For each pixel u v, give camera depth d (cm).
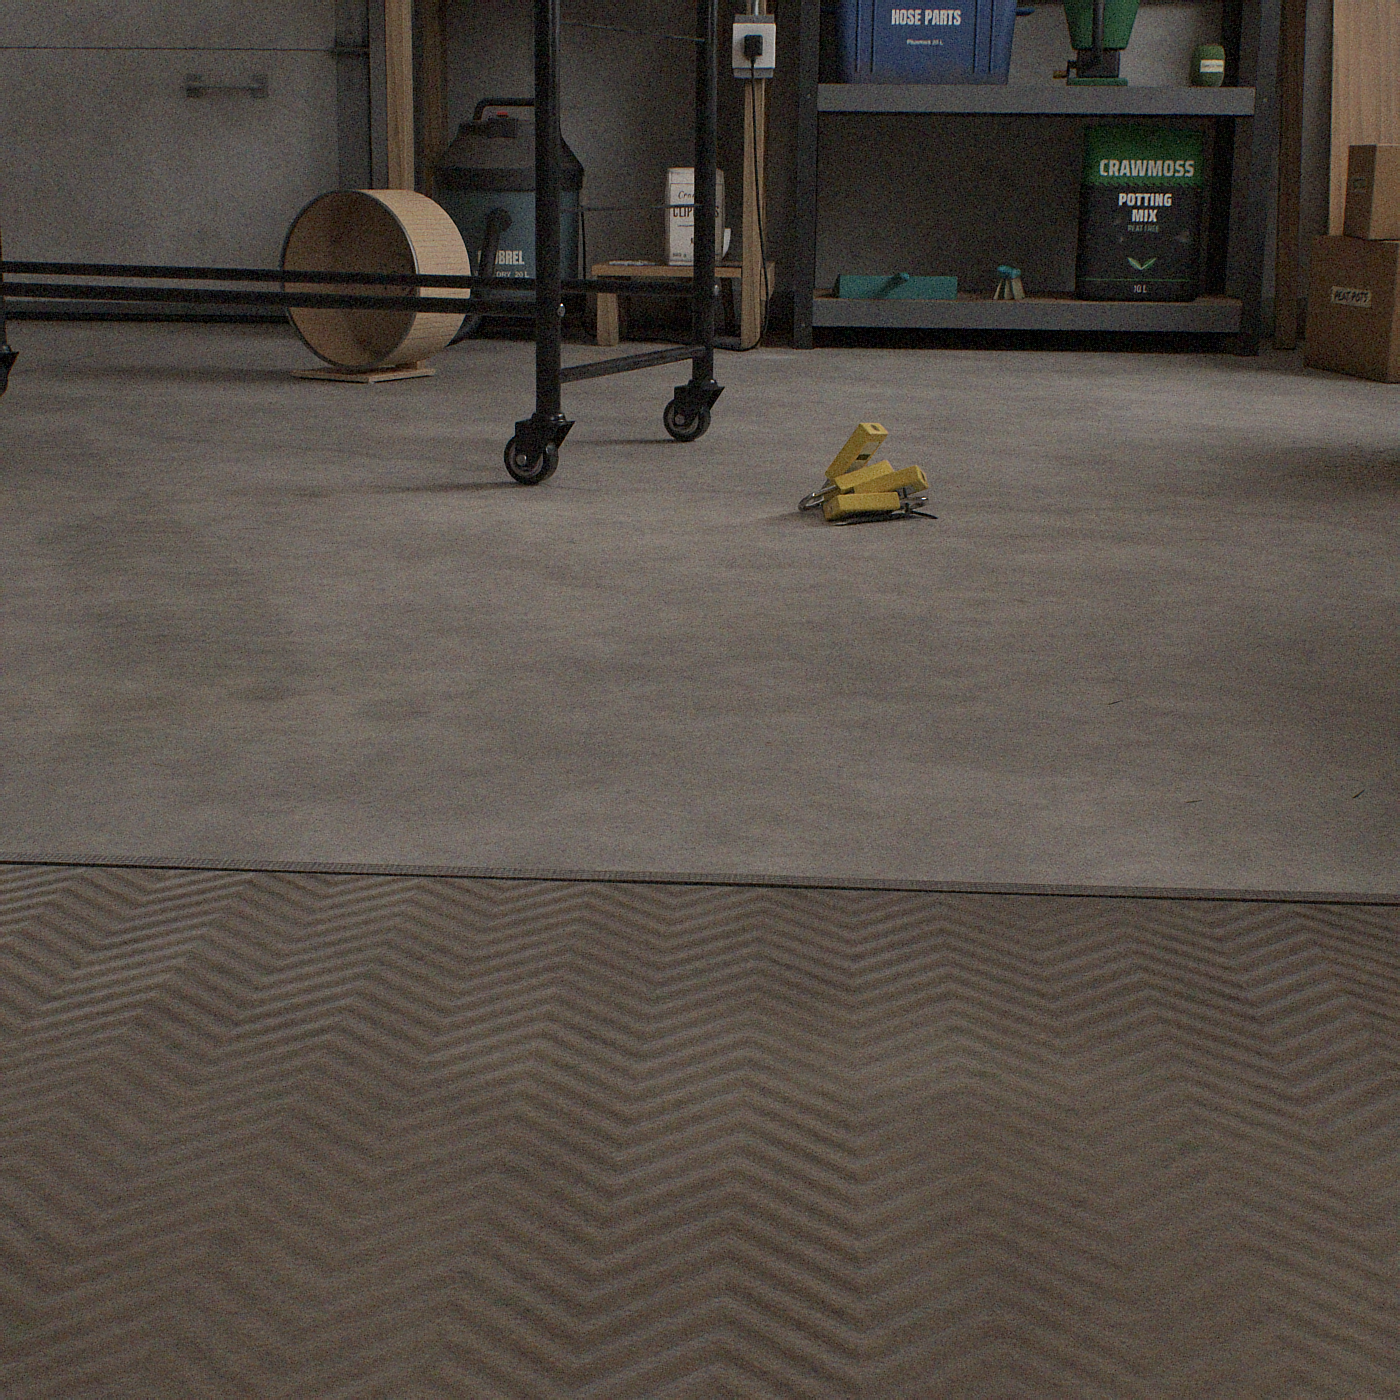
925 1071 95.5
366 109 510.9
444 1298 76.1
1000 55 463.9
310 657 177.2
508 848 128.8
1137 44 501.9
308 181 515.5
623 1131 89.3
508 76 512.4
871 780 143.7
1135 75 503.4
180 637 184.0
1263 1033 100.1
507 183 472.9
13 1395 69.9
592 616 194.1
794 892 118.7
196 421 332.5
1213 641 186.6
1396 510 258.6
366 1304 75.7
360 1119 90.2
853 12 462.7
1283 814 137.1
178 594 201.9
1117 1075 95.3
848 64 465.9
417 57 512.8
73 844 128.7
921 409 358.6
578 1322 74.7
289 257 395.8
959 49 463.8
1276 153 505.2
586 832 132.0
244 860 124.3
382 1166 86.0
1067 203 510.7
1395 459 303.6
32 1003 102.1
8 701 162.0
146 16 509.5
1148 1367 72.2
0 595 200.6
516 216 475.6
